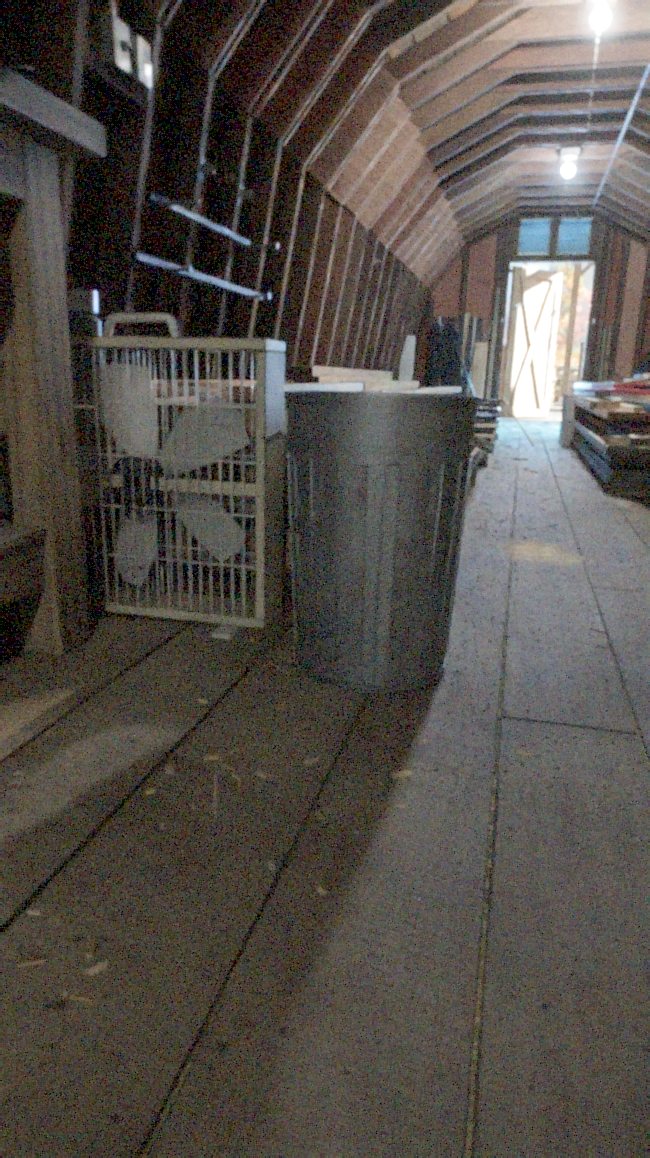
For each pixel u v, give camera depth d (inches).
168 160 108.57
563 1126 19.38
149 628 55.83
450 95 181.56
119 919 26.25
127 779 35.15
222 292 127.50
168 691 44.93
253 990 23.31
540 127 219.30
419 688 46.34
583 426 178.84
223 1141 18.71
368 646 44.74
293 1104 19.71
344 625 44.68
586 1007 23.09
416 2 136.82
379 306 259.36
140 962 24.37
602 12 139.22
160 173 108.50
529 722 42.00
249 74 117.15
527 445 224.17
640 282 337.18
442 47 151.68
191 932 25.73
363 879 28.60
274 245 124.00
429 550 43.67
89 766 36.20
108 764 36.44
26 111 38.53
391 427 40.51
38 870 28.62
